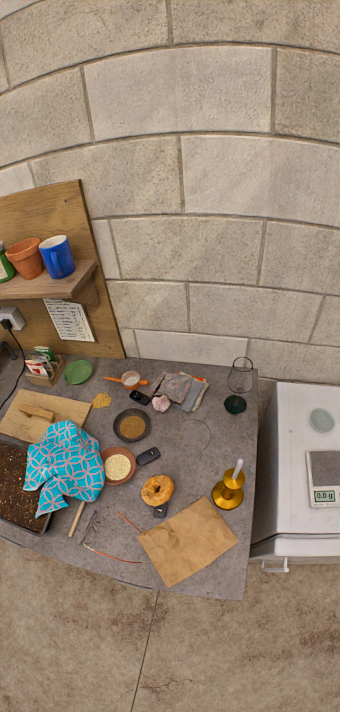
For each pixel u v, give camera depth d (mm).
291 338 846
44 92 397
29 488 673
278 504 668
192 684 769
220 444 794
